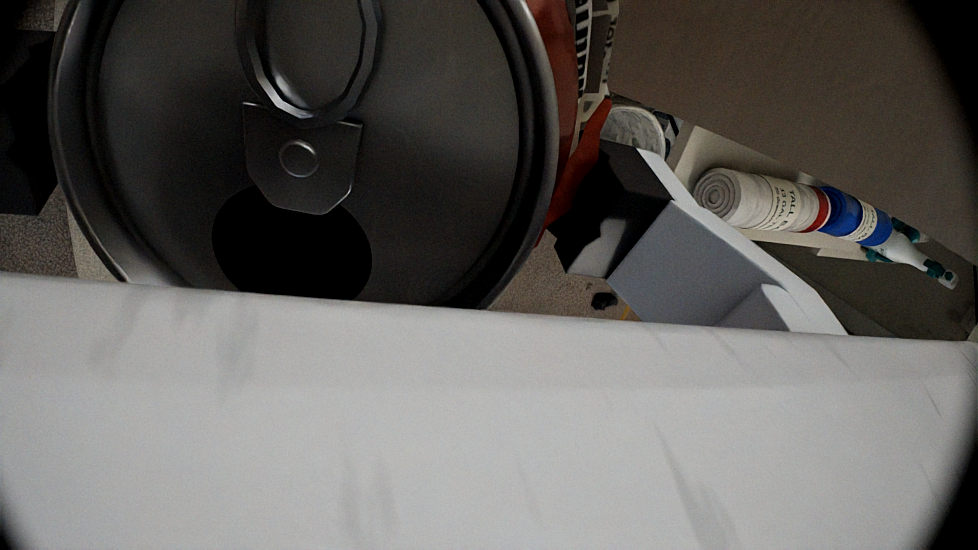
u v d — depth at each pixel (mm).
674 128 584
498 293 56
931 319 1154
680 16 298
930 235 178
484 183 53
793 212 504
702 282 67
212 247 55
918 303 1189
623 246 73
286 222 75
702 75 286
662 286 71
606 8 57
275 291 76
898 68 184
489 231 56
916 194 183
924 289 1174
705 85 284
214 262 56
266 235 74
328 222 77
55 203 1074
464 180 53
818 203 528
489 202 54
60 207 1085
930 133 175
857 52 201
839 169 214
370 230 55
